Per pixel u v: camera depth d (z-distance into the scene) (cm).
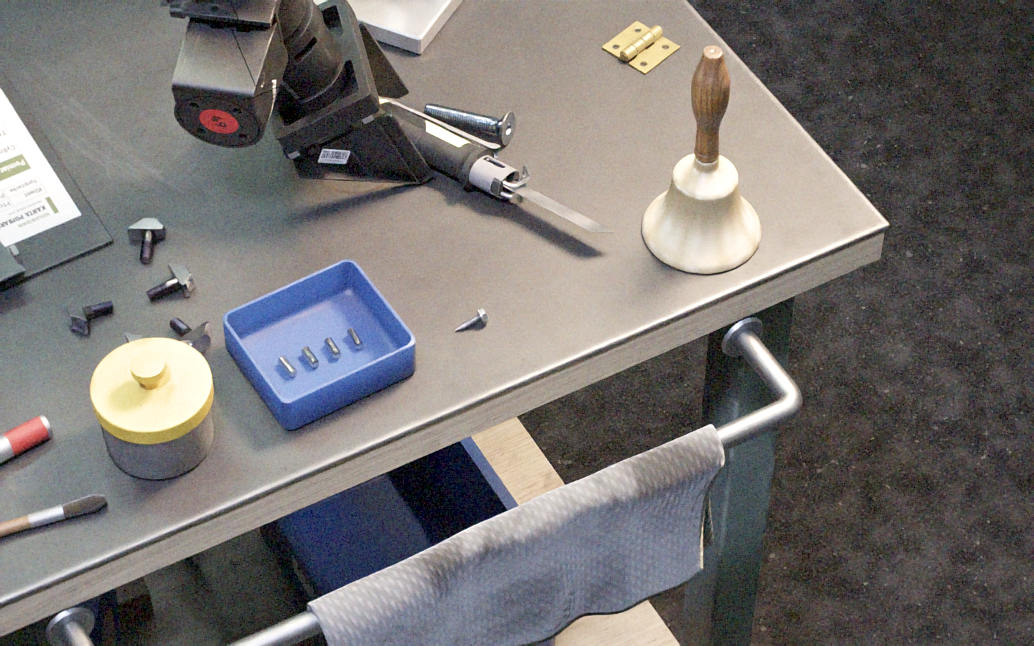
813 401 267.5
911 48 307.1
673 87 175.5
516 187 166.3
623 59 177.0
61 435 153.7
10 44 179.1
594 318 160.4
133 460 149.9
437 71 176.7
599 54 177.9
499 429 238.9
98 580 148.6
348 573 226.6
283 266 163.6
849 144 295.1
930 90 301.8
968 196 289.1
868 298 277.9
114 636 216.7
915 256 282.4
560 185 168.8
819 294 278.3
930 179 291.0
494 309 160.9
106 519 149.2
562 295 161.8
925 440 263.7
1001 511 257.0
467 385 156.5
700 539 164.7
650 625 223.1
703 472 158.1
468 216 166.7
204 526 150.4
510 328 159.8
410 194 168.2
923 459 261.9
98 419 148.8
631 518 157.7
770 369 163.1
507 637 160.4
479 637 159.4
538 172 169.6
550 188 168.6
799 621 247.6
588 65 177.1
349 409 155.2
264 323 159.2
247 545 229.3
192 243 165.1
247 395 156.0
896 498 258.3
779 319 175.4
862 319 275.7
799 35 308.6
